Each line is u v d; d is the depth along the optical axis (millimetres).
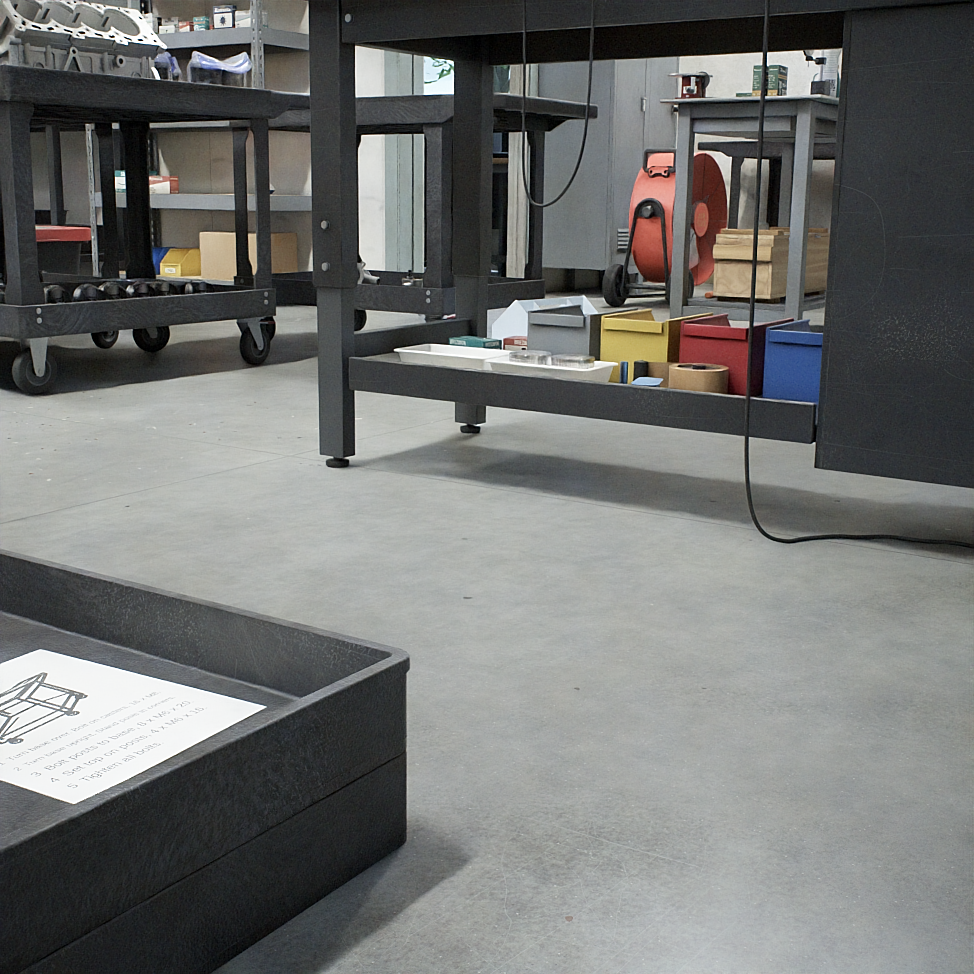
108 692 1156
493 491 2421
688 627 1674
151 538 2067
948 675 1517
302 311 5968
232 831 920
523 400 2344
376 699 1044
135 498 2332
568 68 6816
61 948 803
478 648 1587
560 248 7029
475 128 2841
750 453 2809
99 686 1170
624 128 6838
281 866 971
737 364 2329
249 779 928
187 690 1163
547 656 1562
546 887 1042
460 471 2591
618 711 1399
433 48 2689
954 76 1858
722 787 1222
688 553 2019
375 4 2363
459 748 1301
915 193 1916
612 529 2158
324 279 2533
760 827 1146
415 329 2762
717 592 1823
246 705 1131
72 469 2565
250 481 2479
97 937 825
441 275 4141
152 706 1126
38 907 782
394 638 1619
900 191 1927
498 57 2807
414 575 1885
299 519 2198
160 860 863
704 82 4669
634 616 1714
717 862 1085
